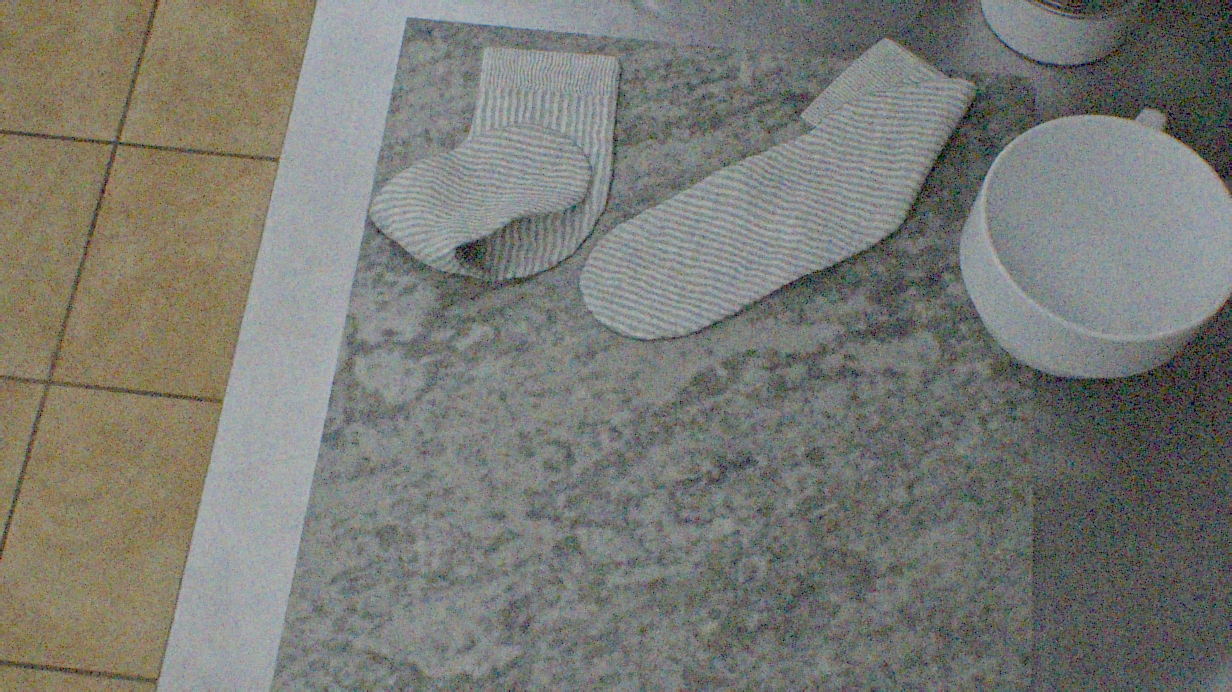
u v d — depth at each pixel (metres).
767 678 0.783
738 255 0.875
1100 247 0.873
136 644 1.721
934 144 0.890
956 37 0.943
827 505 0.820
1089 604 0.801
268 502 0.824
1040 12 0.902
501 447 0.834
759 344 0.858
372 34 0.945
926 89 0.907
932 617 0.796
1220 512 0.820
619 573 0.806
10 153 1.977
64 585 1.748
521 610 0.798
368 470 0.829
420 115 0.919
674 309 0.862
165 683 0.785
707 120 0.917
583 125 0.911
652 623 0.795
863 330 0.861
